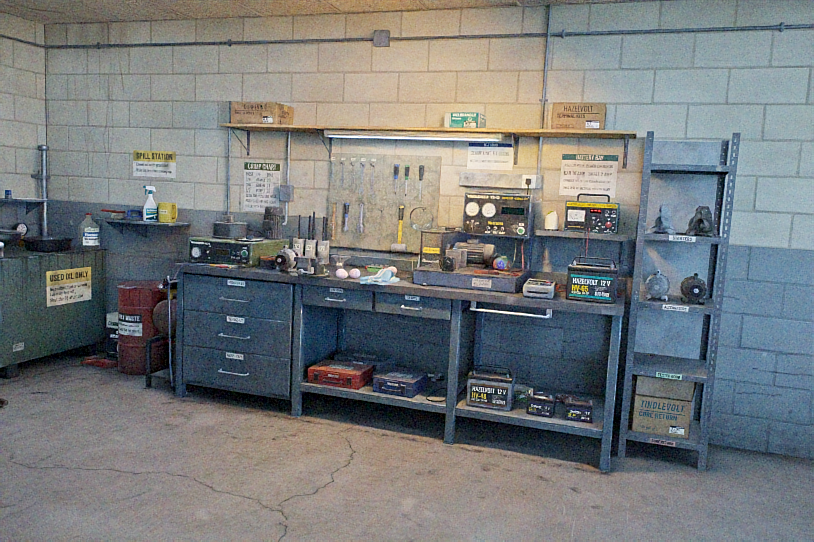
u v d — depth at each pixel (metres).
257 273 4.113
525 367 4.389
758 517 3.132
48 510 2.862
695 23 3.881
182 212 5.146
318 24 4.639
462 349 4.519
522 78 4.225
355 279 3.998
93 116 5.333
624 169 4.079
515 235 4.064
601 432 3.565
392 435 3.933
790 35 3.734
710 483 3.487
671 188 3.989
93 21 5.202
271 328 4.142
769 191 3.837
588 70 4.095
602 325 4.207
